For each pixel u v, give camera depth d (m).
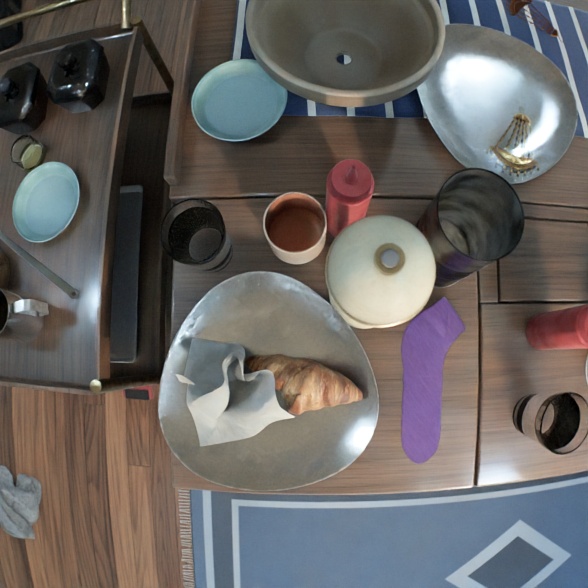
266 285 0.661
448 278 0.587
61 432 1.545
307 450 0.638
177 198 0.701
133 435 1.532
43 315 0.724
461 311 0.656
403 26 0.655
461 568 1.404
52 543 1.493
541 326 0.593
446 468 0.630
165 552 1.474
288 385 0.602
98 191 0.774
